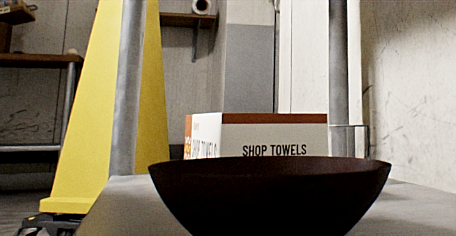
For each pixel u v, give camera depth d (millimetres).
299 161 473
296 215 316
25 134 3038
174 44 3404
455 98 685
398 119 836
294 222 319
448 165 690
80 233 393
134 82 841
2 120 3017
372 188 346
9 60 2686
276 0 2761
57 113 3112
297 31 1460
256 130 546
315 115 573
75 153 1620
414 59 799
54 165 3049
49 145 2678
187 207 327
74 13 3258
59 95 3135
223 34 2950
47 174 3025
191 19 3176
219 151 528
